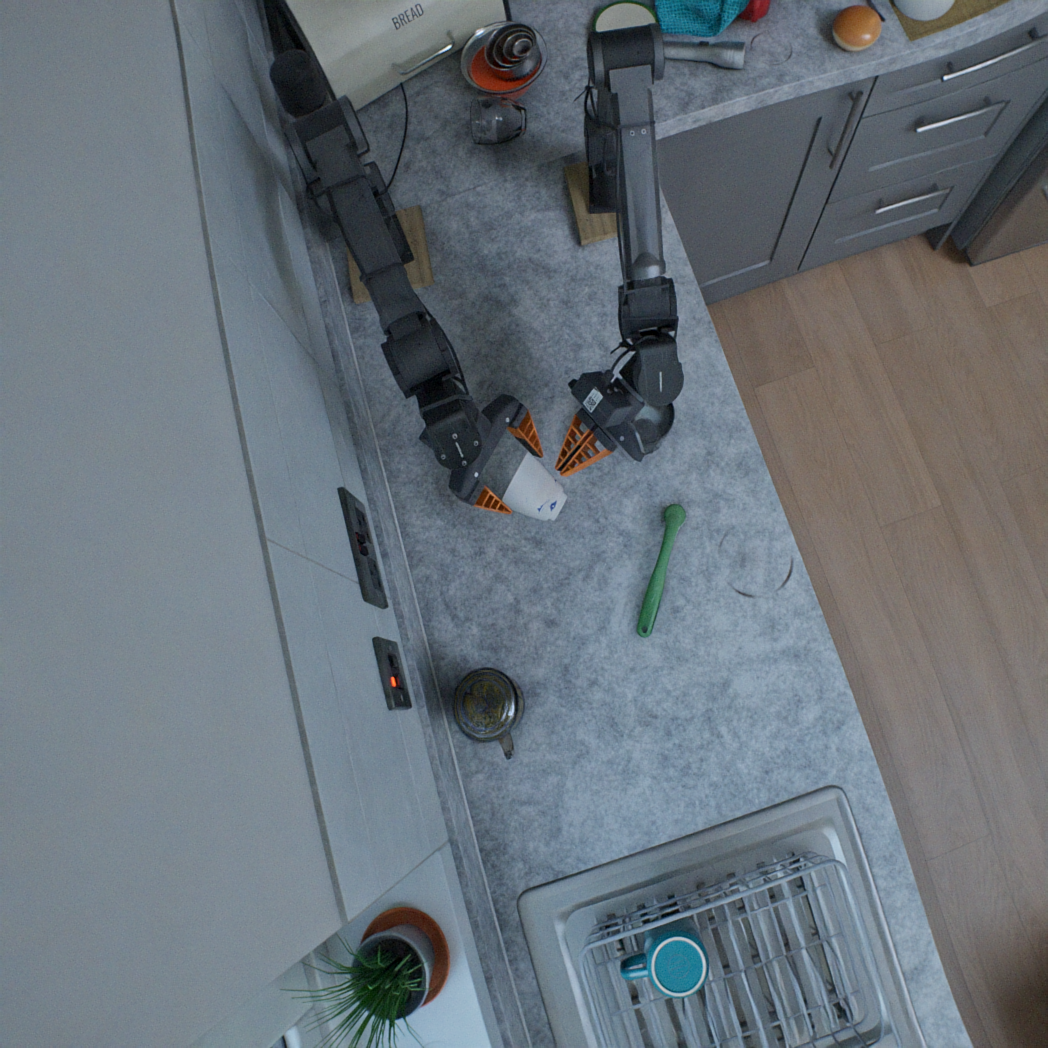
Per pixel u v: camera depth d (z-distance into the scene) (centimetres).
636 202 88.3
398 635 102.5
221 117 89.0
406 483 118.3
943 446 202.2
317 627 72.3
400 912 88.3
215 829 45.4
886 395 206.8
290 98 108.1
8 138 43.4
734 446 114.4
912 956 96.8
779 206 169.1
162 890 38.0
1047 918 174.6
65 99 51.6
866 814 101.6
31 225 43.1
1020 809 180.5
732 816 103.3
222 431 65.4
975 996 172.5
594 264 123.3
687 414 116.2
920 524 198.4
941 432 203.1
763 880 99.2
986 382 204.8
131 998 32.9
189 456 57.5
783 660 107.1
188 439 58.2
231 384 70.1
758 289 217.2
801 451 205.8
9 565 33.9
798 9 130.8
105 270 51.5
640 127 84.6
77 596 38.8
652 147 85.7
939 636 191.9
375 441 120.1
